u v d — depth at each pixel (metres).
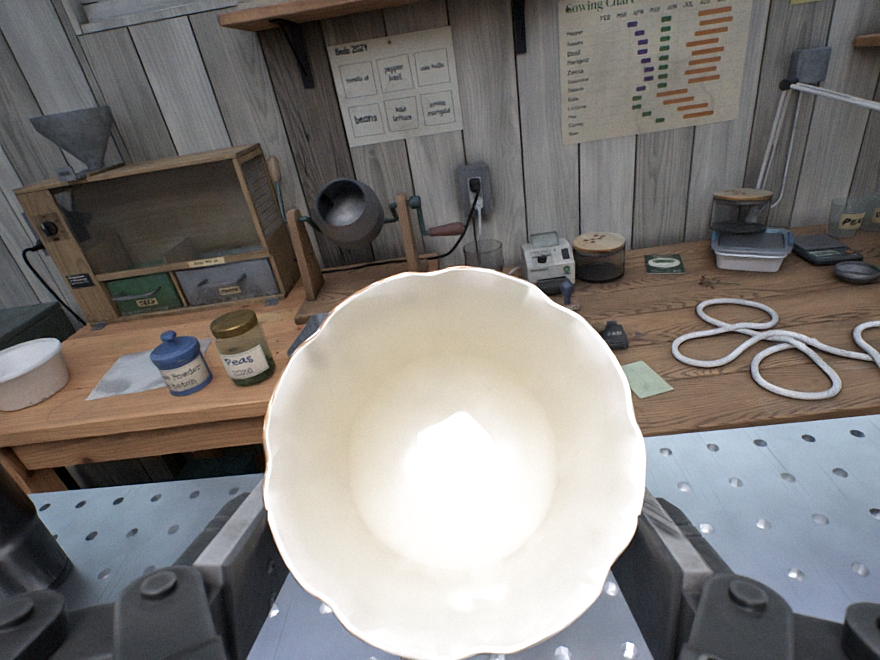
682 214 1.239
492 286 0.120
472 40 1.044
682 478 0.496
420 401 0.167
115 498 0.592
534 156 1.165
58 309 1.246
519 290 0.118
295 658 0.395
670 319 0.935
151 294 1.082
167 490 0.592
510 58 1.062
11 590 0.456
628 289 1.072
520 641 0.091
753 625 0.068
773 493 0.464
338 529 0.117
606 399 0.112
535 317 0.120
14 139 1.132
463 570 0.134
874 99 1.109
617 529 0.099
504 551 0.139
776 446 0.513
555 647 0.373
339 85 1.083
